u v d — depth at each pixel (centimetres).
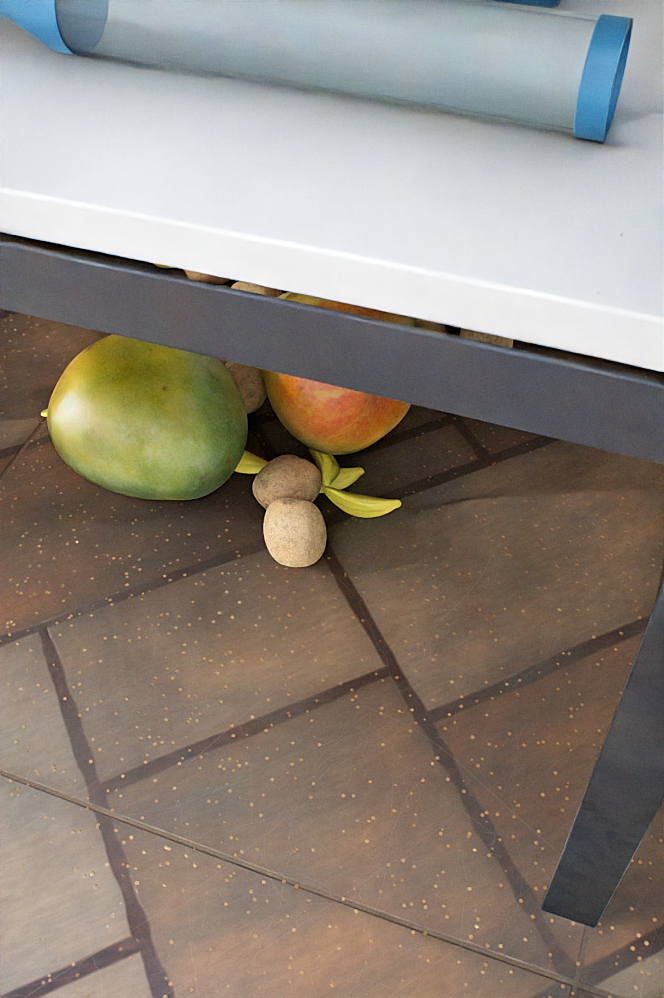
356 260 28.7
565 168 31.3
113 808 62.4
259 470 80.0
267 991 55.1
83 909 58.4
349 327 30.2
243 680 68.1
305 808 62.0
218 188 31.2
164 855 60.4
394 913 57.7
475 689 67.0
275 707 66.7
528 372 28.9
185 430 70.4
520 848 59.9
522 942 56.3
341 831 61.0
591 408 29.0
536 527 75.7
